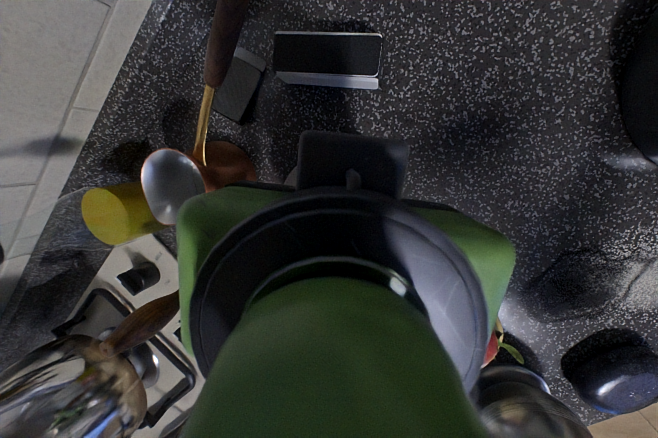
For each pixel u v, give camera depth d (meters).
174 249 0.338
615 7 0.185
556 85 0.204
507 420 0.224
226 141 0.280
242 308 0.054
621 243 0.224
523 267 0.247
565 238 0.232
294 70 0.212
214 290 0.053
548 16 0.194
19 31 0.165
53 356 0.307
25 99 0.196
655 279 0.225
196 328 0.057
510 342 0.271
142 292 0.364
